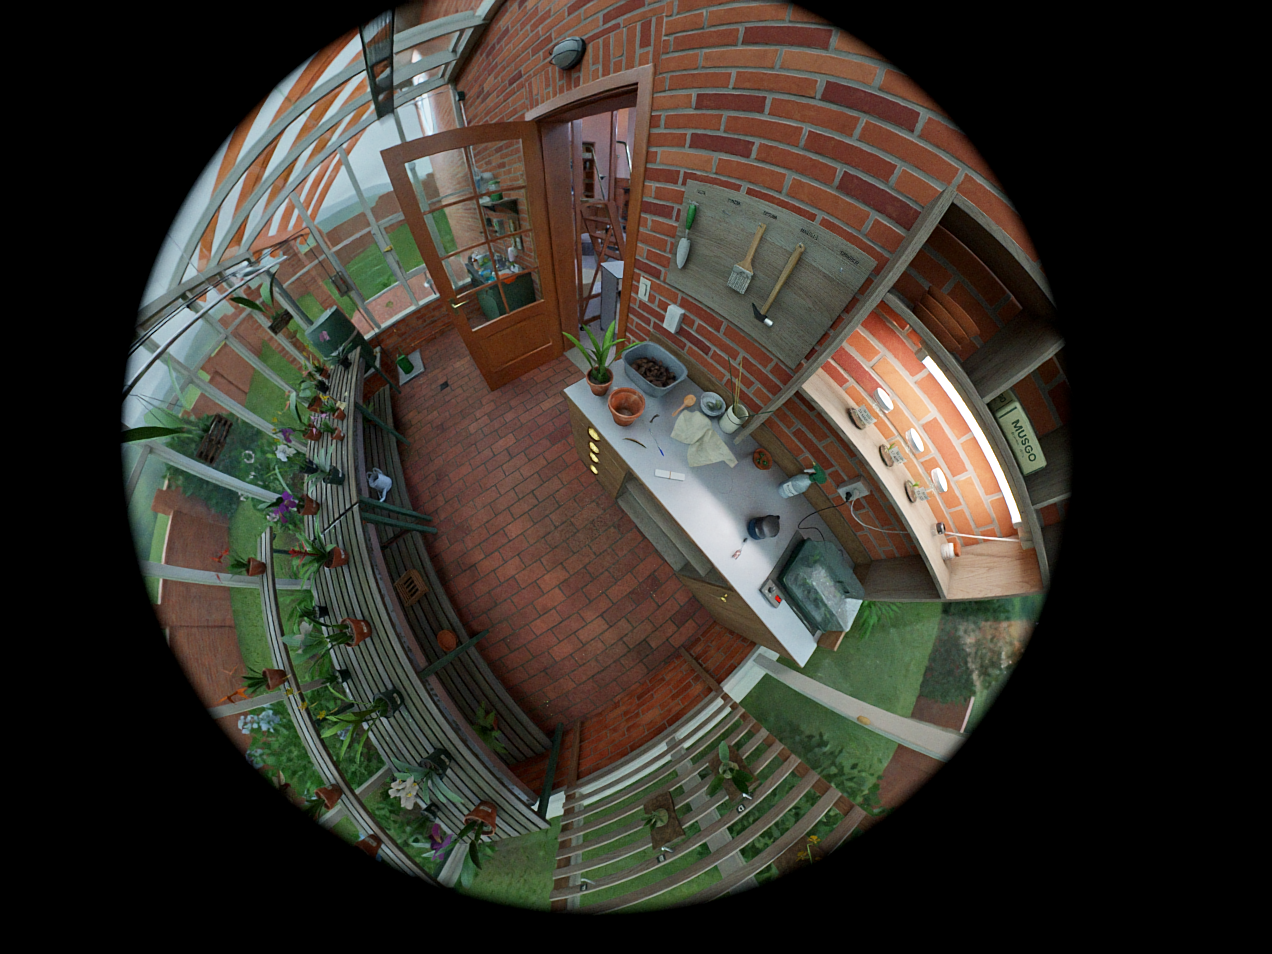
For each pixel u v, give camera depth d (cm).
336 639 37.8
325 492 82.4
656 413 98.4
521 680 102.3
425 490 166.4
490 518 158.9
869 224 18.7
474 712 74.3
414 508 157.9
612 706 92.7
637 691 97.3
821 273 36.3
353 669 41.1
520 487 171.7
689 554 106.1
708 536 73.6
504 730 69.7
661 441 91.9
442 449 185.4
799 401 66.0
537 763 56.5
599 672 108.3
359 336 161.8
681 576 123.6
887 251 18.9
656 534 147.1
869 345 35.5
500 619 123.8
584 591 136.9
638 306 109.8
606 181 425.3
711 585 87.0
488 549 147.7
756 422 66.9
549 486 172.8
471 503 163.6
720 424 94.4
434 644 94.7
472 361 239.9
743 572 66.4
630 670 108.7
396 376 234.0
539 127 61.0
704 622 123.6
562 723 86.0
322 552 55.1
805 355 54.4
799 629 52.4
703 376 100.2
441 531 151.1
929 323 14.4
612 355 242.3
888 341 29.9
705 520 76.5
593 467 150.0
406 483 168.0
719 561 69.0
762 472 85.2
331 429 89.6
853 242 24.8
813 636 49.4
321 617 46.5
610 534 156.5
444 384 223.4
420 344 255.2
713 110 22.3
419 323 233.4
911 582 28.6
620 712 83.9
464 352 248.7
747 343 73.0
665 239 71.1
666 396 103.1
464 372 231.7
